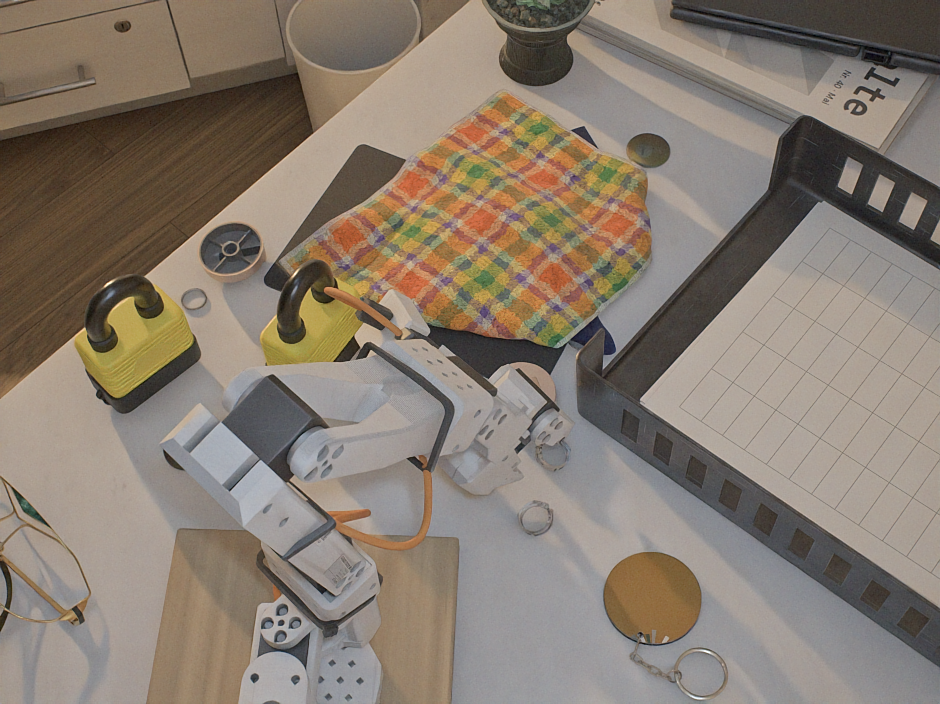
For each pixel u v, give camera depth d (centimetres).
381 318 64.3
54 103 213.1
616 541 76.8
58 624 74.7
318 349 78.1
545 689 72.1
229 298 86.7
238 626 72.7
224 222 87.8
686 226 89.2
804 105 92.0
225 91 228.2
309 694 63.9
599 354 78.7
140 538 77.5
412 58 98.3
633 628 73.5
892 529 75.9
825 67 93.9
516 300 83.6
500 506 78.2
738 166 92.0
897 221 86.6
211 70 217.2
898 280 85.3
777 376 81.6
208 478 49.6
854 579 71.3
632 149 92.5
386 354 58.8
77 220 213.4
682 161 92.4
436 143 92.5
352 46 212.1
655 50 95.8
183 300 86.7
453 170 90.5
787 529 72.6
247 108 225.9
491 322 83.1
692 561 76.1
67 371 83.9
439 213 88.0
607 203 89.1
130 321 78.9
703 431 79.6
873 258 86.3
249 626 72.7
